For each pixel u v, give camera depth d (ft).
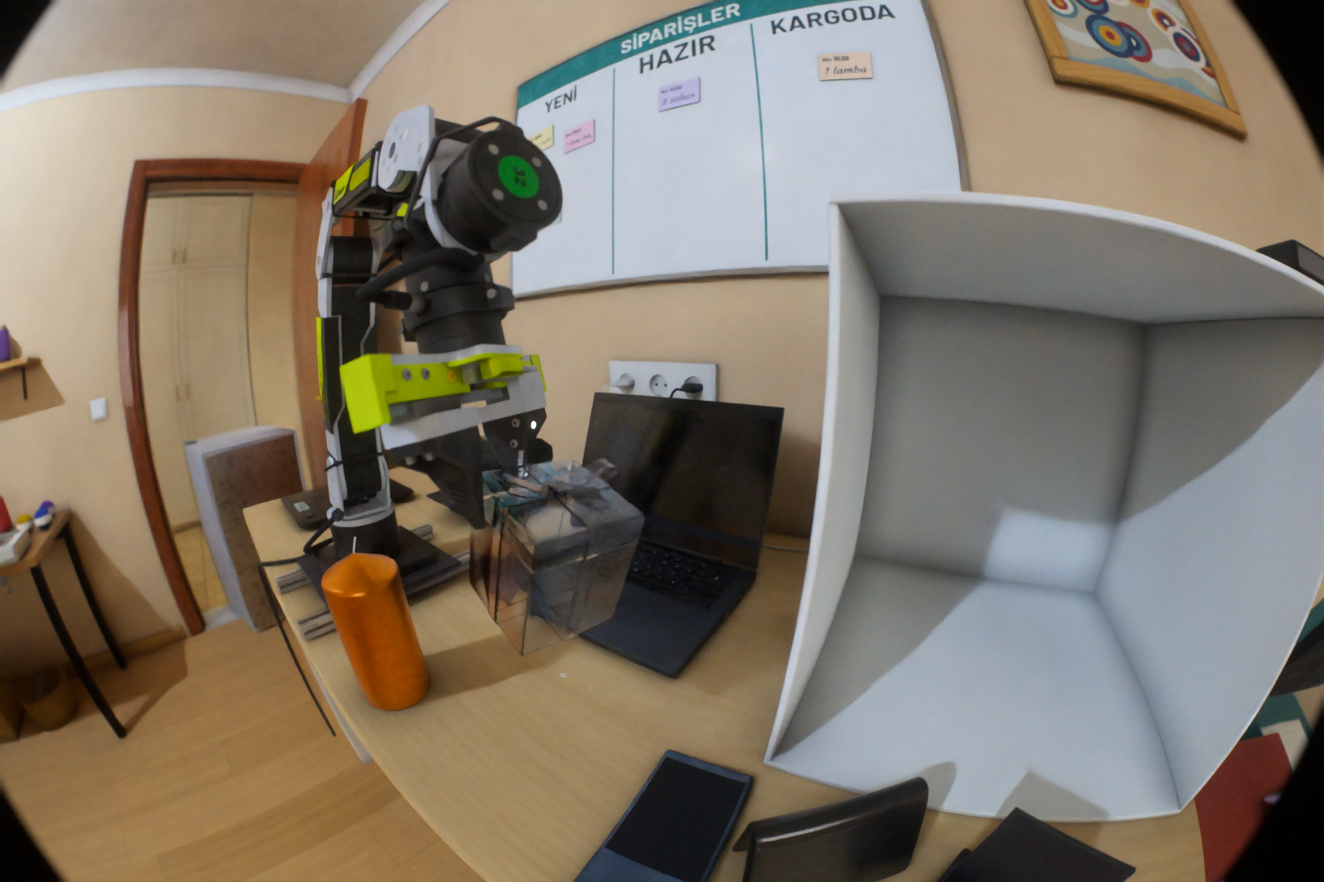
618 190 2.410
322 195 3.786
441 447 0.634
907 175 1.528
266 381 8.488
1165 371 0.804
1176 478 0.711
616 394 2.264
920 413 1.620
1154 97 0.556
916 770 0.722
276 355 8.630
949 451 1.569
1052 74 0.927
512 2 2.627
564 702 1.093
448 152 0.647
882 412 1.717
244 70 2.963
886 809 0.504
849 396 0.804
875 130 1.545
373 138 4.374
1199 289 0.369
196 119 2.788
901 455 1.697
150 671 2.696
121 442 2.936
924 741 0.804
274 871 1.348
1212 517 0.482
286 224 8.093
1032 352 1.287
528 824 0.686
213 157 3.280
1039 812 0.452
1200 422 0.587
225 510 3.983
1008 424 1.398
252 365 8.097
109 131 1.598
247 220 7.156
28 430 1.511
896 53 1.346
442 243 0.665
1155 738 0.409
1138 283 0.531
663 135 2.163
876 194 0.541
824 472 0.680
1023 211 0.429
